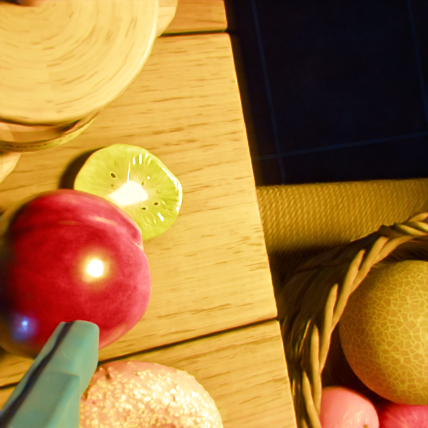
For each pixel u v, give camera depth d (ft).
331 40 4.017
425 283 1.914
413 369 1.855
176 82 1.009
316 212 2.254
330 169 3.978
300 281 2.000
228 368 1.022
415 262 2.031
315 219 2.252
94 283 0.726
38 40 0.607
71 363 0.530
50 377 0.497
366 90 4.098
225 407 1.018
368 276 2.057
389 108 4.157
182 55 1.014
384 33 4.165
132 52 0.640
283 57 3.890
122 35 0.637
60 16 0.616
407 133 4.201
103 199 0.816
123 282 0.758
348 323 1.998
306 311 1.795
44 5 0.610
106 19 0.632
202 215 1.016
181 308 0.997
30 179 0.923
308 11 3.966
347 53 4.057
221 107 1.035
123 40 0.637
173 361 0.989
